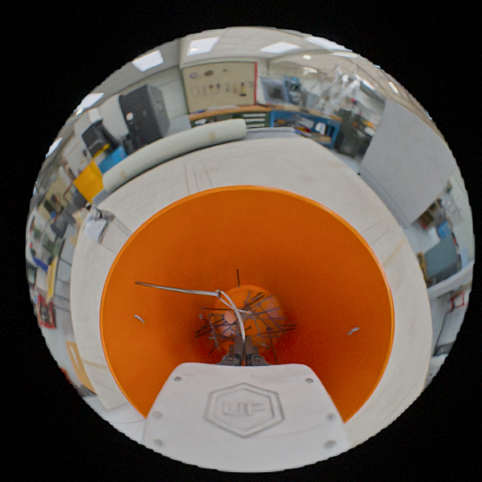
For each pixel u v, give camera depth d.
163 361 0.109
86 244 0.405
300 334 0.213
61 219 1.270
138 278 0.110
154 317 0.132
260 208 0.131
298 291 0.223
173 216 0.113
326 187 0.527
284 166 0.584
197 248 0.165
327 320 0.153
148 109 1.570
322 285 0.161
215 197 0.117
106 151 1.402
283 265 0.208
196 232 0.144
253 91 1.300
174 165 0.619
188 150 0.705
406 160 0.325
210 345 0.241
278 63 2.794
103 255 0.379
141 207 0.482
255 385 0.054
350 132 1.768
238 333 0.268
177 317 0.181
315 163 0.621
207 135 0.656
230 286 0.326
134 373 0.060
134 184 0.576
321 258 0.143
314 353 0.147
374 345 0.068
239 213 0.138
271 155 0.634
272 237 0.166
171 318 0.166
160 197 0.500
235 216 0.141
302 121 3.172
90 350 0.176
